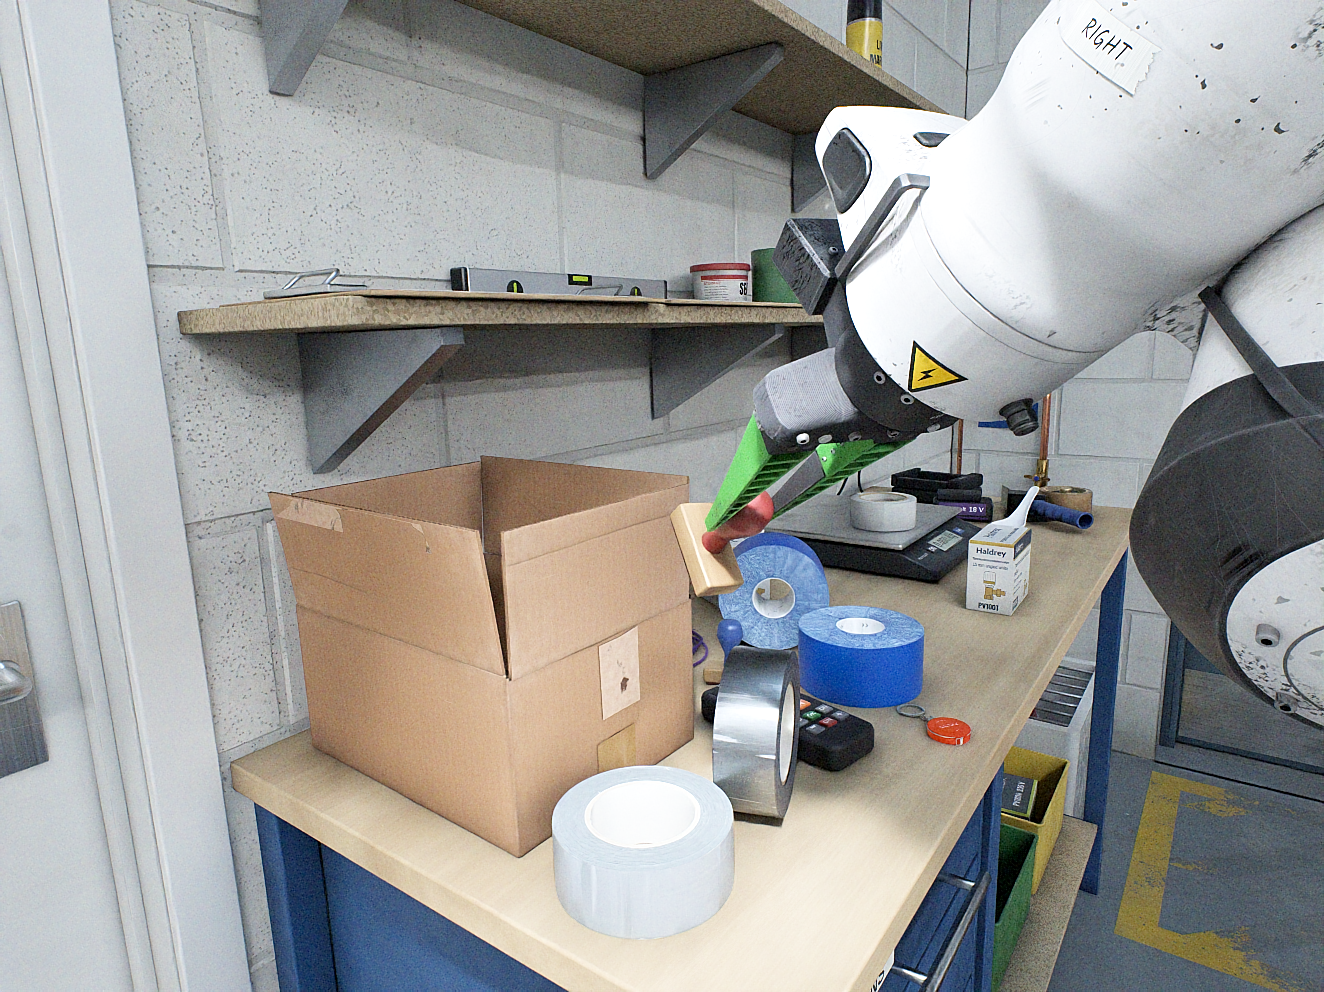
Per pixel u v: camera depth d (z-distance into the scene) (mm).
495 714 599
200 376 725
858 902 556
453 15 909
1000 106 225
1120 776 2337
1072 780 1981
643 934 527
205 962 762
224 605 761
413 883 612
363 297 559
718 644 1028
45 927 734
